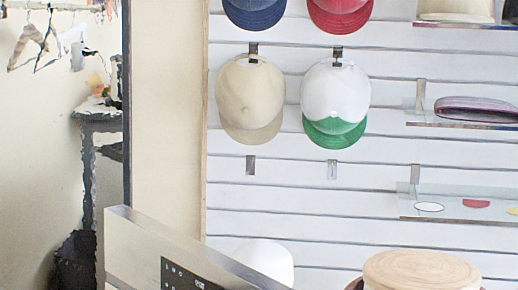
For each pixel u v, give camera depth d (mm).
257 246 2517
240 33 2653
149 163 2800
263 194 2762
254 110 2542
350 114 2524
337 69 2649
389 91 2649
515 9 2352
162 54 2716
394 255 1015
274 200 2763
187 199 2816
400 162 2696
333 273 2799
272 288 1826
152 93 2747
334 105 2509
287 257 2520
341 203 2744
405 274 965
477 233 2723
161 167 2800
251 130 2694
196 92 2733
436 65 2618
